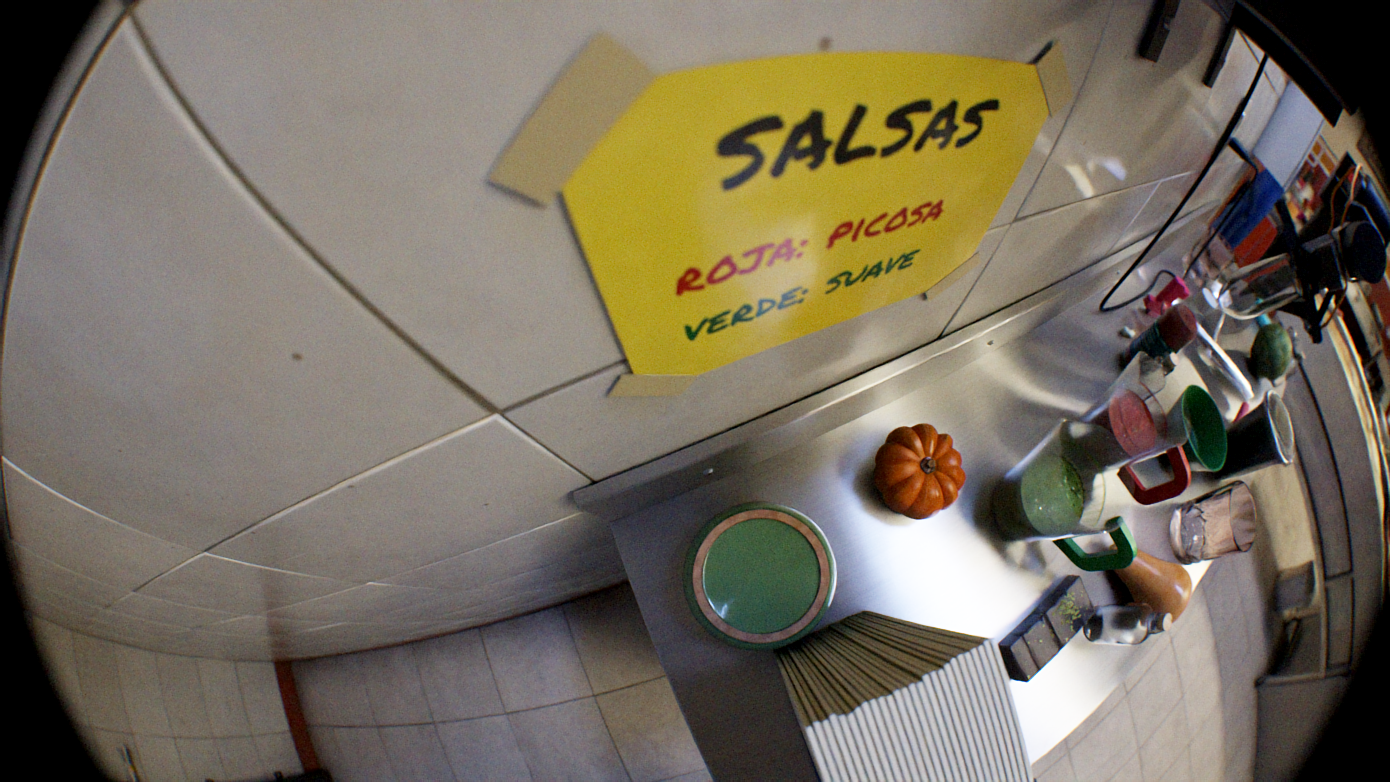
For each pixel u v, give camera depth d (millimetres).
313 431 130
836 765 116
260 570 213
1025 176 165
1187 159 210
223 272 64
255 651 617
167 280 51
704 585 275
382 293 101
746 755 260
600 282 134
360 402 132
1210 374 336
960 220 178
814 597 264
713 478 355
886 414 379
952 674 122
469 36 58
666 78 82
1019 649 249
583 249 122
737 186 120
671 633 313
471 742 944
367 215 80
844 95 100
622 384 194
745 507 300
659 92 85
